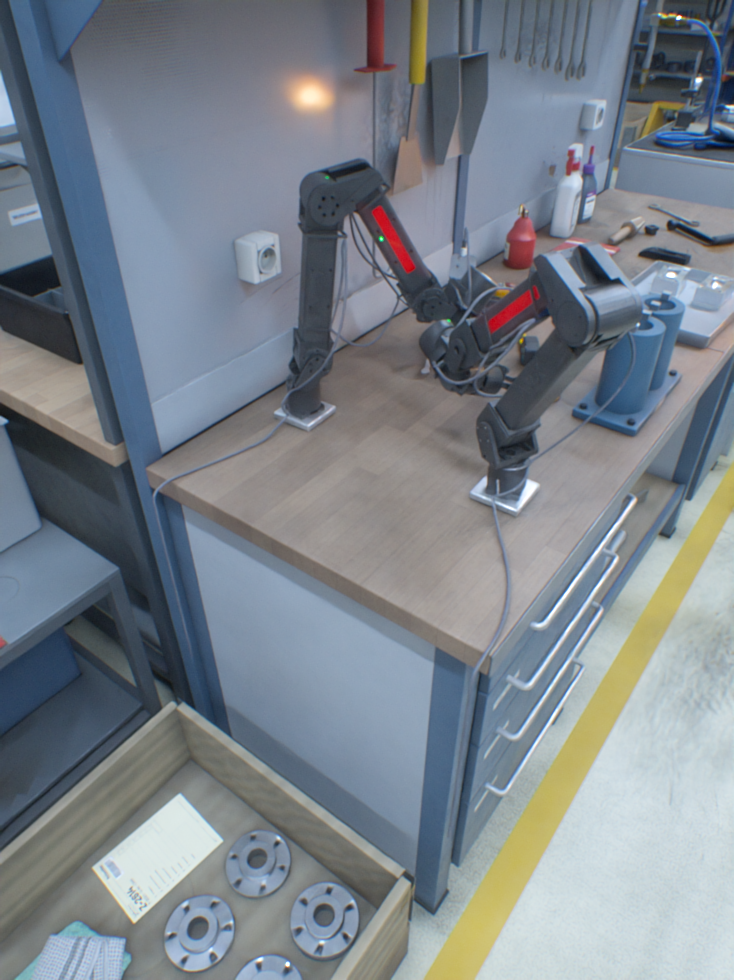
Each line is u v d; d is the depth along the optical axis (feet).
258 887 4.463
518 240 5.953
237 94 3.501
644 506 7.037
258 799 4.706
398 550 3.381
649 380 4.107
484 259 6.227
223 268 3.857
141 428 3.785
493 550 3.377
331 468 3.894
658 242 6.592
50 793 4.845
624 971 4.539
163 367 3.782
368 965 3.835
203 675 5.145
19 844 4.083
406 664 3.435
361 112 4.296
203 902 4.397
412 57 4.230
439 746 3.634
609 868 5.033
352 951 3.647
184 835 4.757
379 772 4.222
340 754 4.429
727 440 8.261
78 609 4.326
